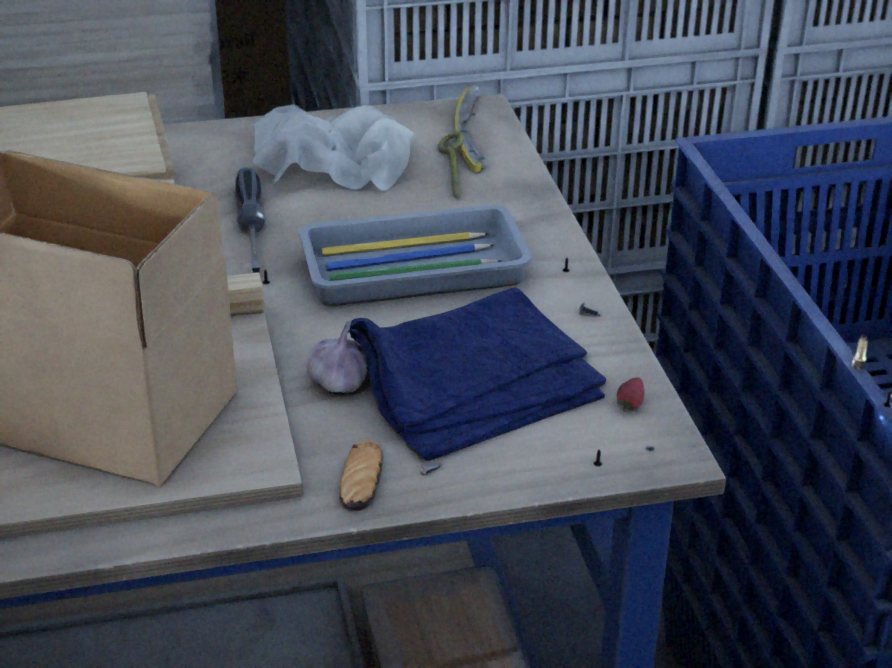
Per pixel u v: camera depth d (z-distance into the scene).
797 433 1.555
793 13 2.163
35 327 1.171
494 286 1.494
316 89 2.575
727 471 1.736
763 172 1.808
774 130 1.789
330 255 1.537
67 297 1.145
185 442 1.245
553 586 2.282
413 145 1.744
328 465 1.268
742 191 1.809
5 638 1.910
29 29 1.960
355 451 1.254
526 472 1.262
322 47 2.435
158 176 1.514
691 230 1.789
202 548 1.184
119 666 1.872
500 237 1.565
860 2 2.177
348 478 1.227
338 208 1.624
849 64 2.233
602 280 1.509
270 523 1.208
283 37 3.301
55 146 1.538
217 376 1.278
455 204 1.632
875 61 2.240
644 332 2.455
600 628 2.212
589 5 2.091
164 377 1.184
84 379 1.183
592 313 1.454
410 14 2.050
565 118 2.198
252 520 1.211
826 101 2.261
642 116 2.224
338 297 1.459
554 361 1.367
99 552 1.180
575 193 2.261
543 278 1.511
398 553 2.062
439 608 1.873
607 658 1.430
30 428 1.238
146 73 2.029
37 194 1.276
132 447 1.207
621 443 1.295
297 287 1.495
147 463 1.211
